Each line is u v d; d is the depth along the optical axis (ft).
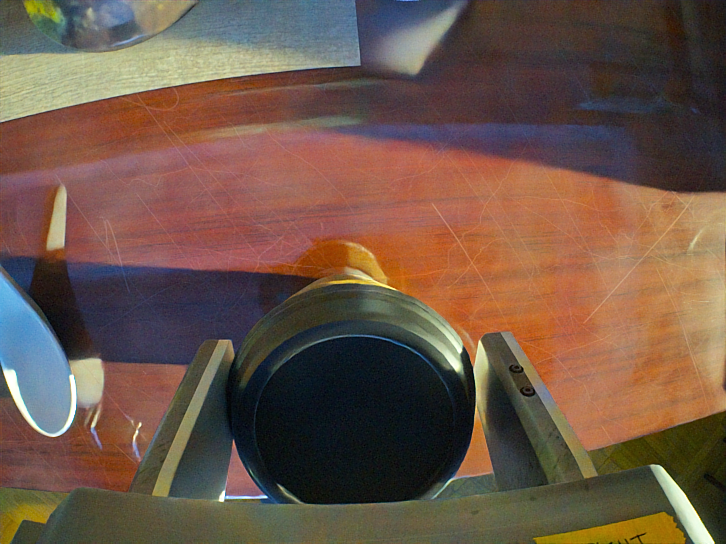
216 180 0.633
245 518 0.170
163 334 0.658
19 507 3.761
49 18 0.540
